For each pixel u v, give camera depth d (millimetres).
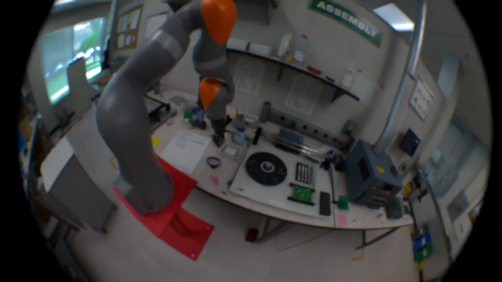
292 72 943
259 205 592
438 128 480
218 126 728
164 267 593
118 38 1029
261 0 607
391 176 562
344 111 969
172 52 278
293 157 878
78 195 284
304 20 710
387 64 634
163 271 550
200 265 766
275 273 833
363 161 698
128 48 1098
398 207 534
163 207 416
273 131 1080
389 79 686
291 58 746
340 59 782
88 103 1483
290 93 1028
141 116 249
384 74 689
